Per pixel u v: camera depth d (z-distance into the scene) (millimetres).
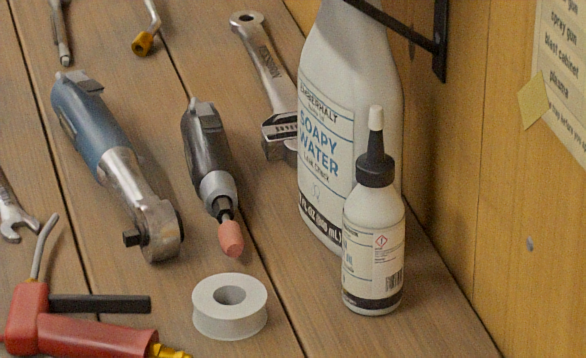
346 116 1191
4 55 1553
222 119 1445
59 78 1423
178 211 1251
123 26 1605
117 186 1292
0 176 1353
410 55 1282
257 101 1472
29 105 1469
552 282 1055
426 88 1254
